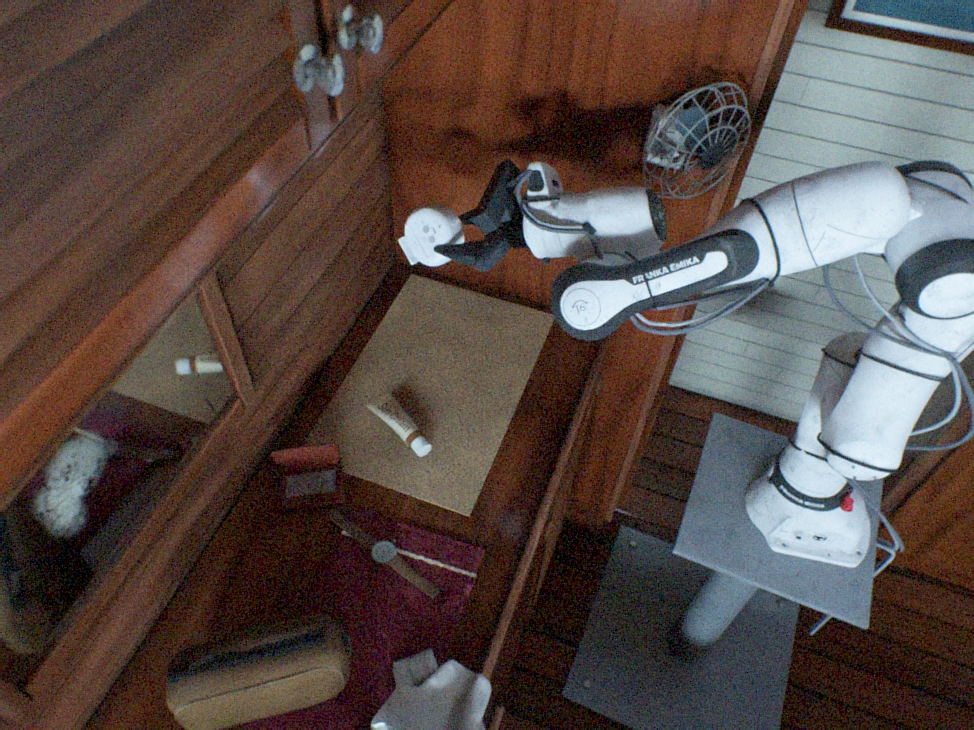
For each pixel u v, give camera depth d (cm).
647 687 188.0
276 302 115.8
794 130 173.4
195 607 110.7
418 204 145.7
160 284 44.8
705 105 110.5
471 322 149.0
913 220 84.6
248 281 106.4
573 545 213.6
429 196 143.2
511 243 105.0
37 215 36.0
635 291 90.2
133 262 42.6
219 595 112.0
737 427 150.1
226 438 113.5
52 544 81.7
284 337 121.9
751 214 87.0
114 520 91.1
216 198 47.6
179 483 100.9
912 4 145.8
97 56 36.4
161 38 39.3
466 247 106.1
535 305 153.0
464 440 130.9
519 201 102.2
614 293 90.8
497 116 124.7
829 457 107.4
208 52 43.3
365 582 113.6
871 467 103.3
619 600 202.3
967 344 93.1
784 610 202.1
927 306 82.9
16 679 82.6
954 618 203.5
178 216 45.2
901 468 181.5
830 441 107.1
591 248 99.3
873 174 82.1
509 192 102.6
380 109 131.1
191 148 44.8
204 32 43.2
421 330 147.2
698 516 137.0
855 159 173.3
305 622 97.7
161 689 103.2
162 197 43.0
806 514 127.7
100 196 38.6
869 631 200.5
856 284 197.8
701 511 137.7
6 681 79.9
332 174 121.1
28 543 78.2
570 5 106.8
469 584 113.9
